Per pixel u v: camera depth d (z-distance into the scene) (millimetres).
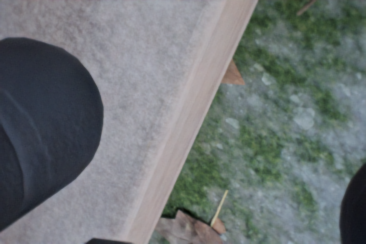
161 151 176
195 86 166
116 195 188
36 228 210
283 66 456
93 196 192
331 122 457
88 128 85
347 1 418
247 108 483
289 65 454
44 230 209
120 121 176
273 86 466
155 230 574
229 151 507
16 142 79
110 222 193
